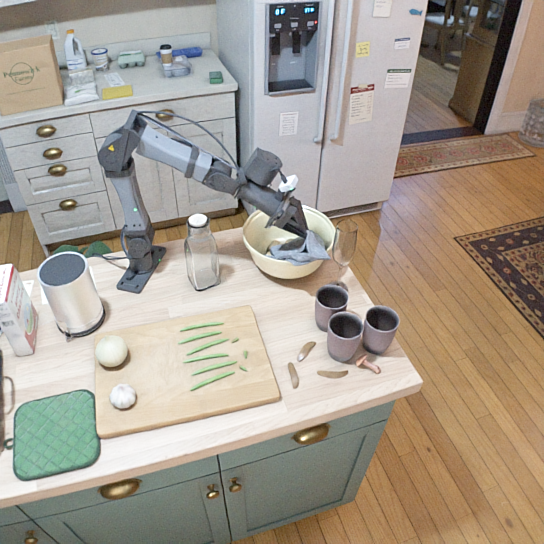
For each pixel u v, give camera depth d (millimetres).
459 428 1945
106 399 994
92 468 898
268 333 1161
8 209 3069
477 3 8151
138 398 998
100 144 2340
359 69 2298
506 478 1772
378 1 2073
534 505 1683
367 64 2292
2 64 1949
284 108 2320
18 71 1996
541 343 2281
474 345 2275
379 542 1609
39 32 2400
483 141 3860
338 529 1646
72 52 2357
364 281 2600
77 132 2256
